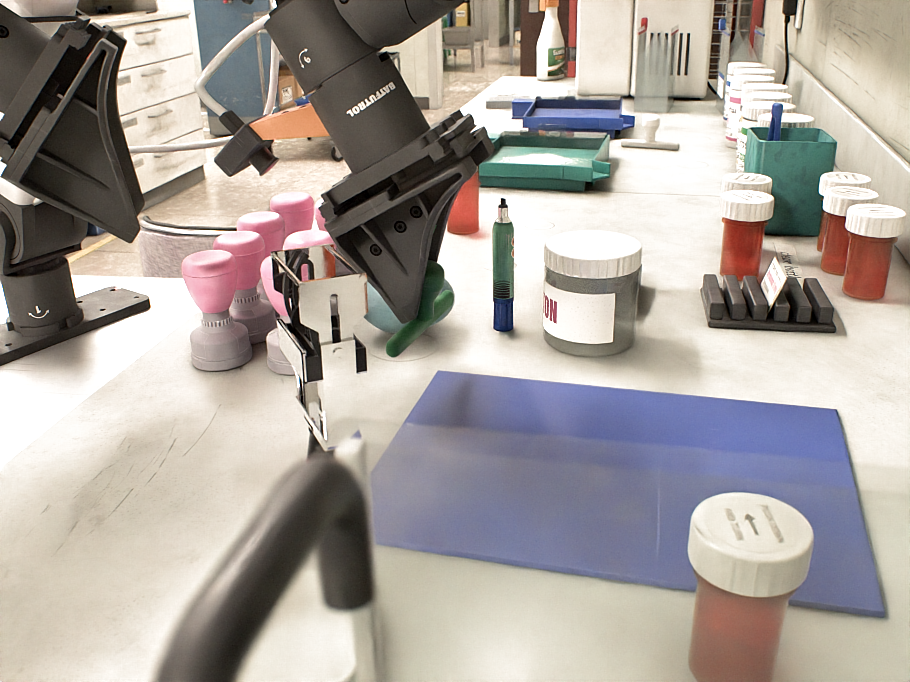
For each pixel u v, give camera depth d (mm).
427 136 514
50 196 524
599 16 1709
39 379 747
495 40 11546
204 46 6072
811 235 919
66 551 458
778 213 914
